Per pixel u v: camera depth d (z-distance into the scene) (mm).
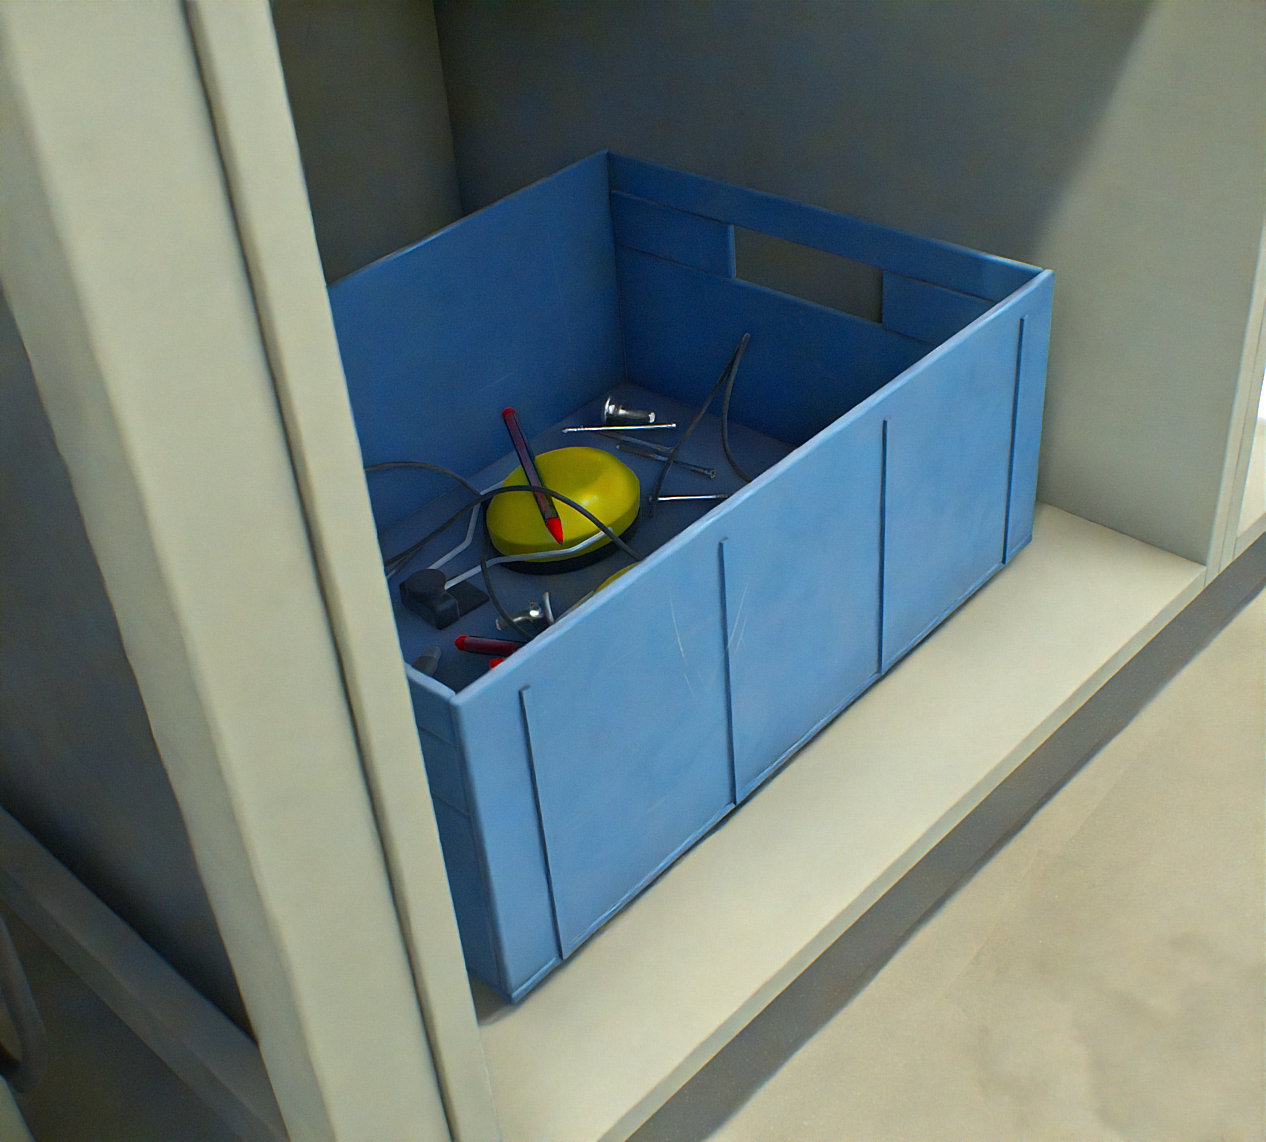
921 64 842
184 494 368
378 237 1140
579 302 981
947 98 841
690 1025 653
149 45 321
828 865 716
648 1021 656
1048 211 830
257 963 472
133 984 661
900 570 775
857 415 694
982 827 940
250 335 365
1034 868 912
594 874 666
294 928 450
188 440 363
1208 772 961
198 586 381
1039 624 838
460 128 1143
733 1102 804
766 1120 795
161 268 342
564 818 634
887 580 764
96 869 727
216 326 357
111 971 668
